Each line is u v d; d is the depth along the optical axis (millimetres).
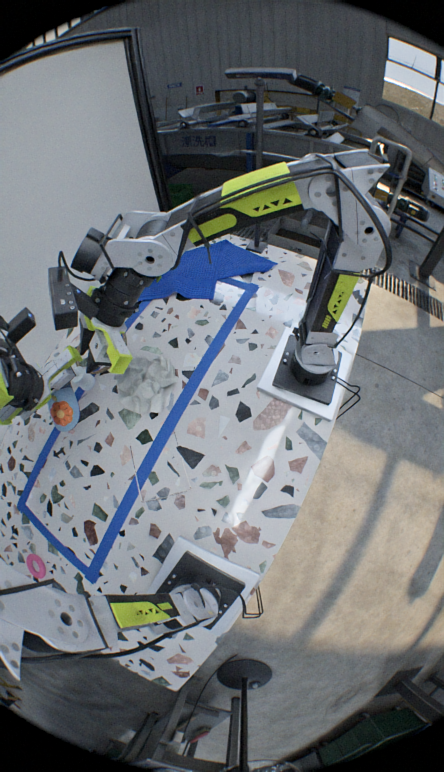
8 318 458
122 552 435
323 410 536
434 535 997
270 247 793
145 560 429
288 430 540
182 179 2801
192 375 602
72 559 417
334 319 350
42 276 509
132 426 555
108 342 325
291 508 471
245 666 739
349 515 1129
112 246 233
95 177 475
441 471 1161
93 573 406
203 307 687
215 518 469
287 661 754
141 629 349
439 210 2730
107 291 304
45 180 347
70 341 667
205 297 698
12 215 326
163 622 241
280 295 696
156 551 439
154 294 703
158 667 294
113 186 552
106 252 239
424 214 1684
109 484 499
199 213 199
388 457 1239
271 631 869
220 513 473
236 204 194
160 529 460
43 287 529
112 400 583
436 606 751
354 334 636
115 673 654
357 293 699
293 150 1528
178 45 1279
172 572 393
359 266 255
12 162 228
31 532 435
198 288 712
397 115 1718
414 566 936
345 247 233
